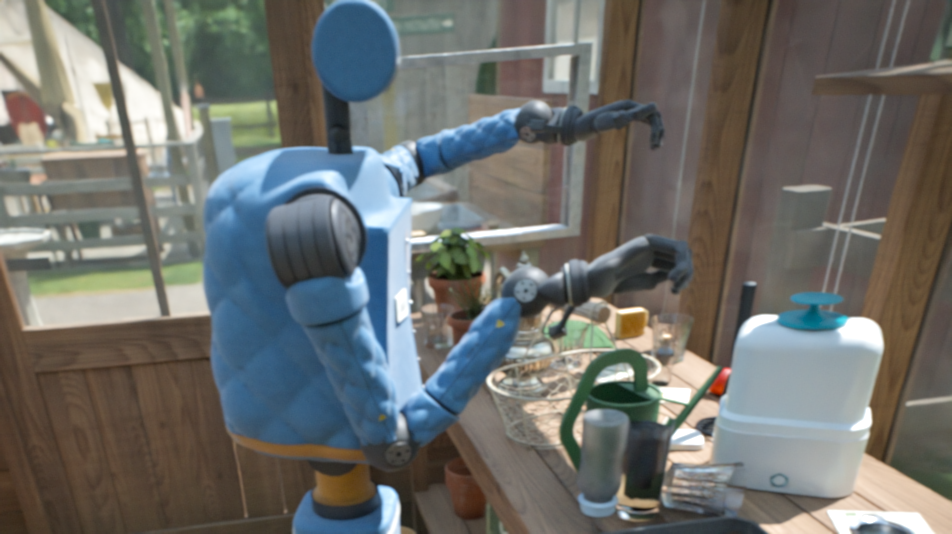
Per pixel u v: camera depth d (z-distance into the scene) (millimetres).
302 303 1060
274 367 1201
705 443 1434
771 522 1182
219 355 1235
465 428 1560
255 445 1304
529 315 1187
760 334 1180
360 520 1478
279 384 1212
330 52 1084
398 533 1579
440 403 1221
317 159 1164
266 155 1208
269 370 1204
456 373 1207
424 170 1727
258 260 1137
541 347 1642
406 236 1353
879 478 1281
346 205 1083
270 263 1136
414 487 2520
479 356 1194
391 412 1192
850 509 1202
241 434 1303
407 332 1329
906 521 1160
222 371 1240
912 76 929
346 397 1167
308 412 1231
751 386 1208
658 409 1236
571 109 1521
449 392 1211
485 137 1614
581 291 1153
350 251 1039
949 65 976
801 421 1202
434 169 1715
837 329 1153
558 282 1151
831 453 1198
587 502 1146
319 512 1496
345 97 1112
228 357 1216
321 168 1108
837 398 1170
